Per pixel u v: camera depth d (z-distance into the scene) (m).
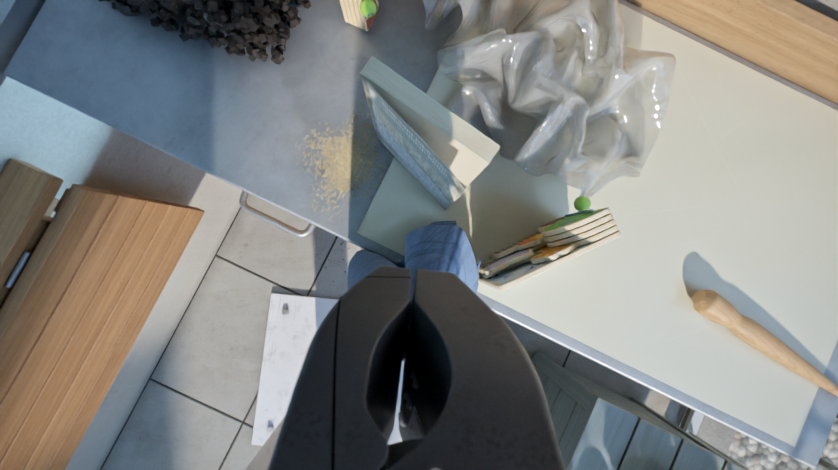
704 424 1.253
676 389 0.456
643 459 0.849
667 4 0.460
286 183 0.447
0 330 0.562
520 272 0.361
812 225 0.472
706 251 0.465
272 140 0.449
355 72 0.457
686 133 0.471
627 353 0.454
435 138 0.316
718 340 0.460
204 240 1.169
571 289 0.455
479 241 0.453
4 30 0.438
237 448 1.250
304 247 1.292
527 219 0.457
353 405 0.099
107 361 0.829
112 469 1.230
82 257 0.631
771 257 0.468
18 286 0.567
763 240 0.468
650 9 0.476
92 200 0.597
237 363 1.263
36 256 0.570
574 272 0.456
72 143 0.630
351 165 0.451
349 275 0.373
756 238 0.468
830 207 0.474
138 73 0.445
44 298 0.600
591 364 1.317
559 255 0.345
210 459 1.244
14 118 0.535
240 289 1.275
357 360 0.110
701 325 0.460
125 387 1.138
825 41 0.418
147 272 0.813
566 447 0.927
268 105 0.450
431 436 0.095
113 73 0.444
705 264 0.464
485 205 0.455
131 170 0.772
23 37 0.458
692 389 0.455
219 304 1.270
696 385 0.456
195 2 0.359
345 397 0.101
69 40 0.444
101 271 0.686
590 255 0.458
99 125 0.660
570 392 1.004
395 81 0.289
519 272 0.363
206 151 0.445
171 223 0.811
